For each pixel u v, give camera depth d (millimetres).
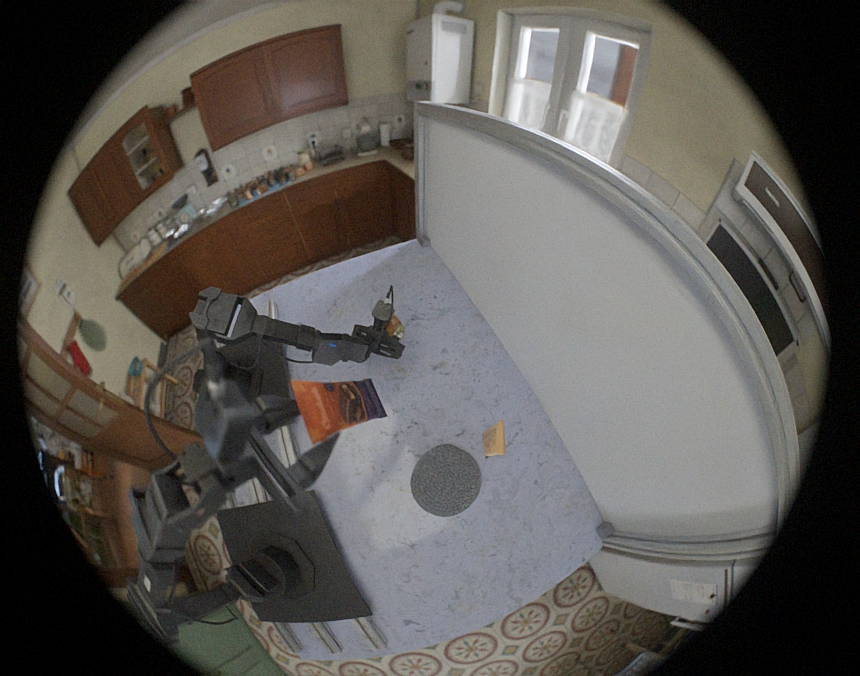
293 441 574
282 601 283
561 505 487
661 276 228
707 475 156
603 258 321
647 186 609
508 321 684
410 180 1428
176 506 88
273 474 188
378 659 503
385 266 962
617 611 501
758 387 76
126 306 1118
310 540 408
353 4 616
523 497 512
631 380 330
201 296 327
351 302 860
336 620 277
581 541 415
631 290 289
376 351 631
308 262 2233
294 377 697
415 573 406
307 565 361
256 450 198
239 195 1432
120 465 851
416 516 496
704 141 244
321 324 807
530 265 508
